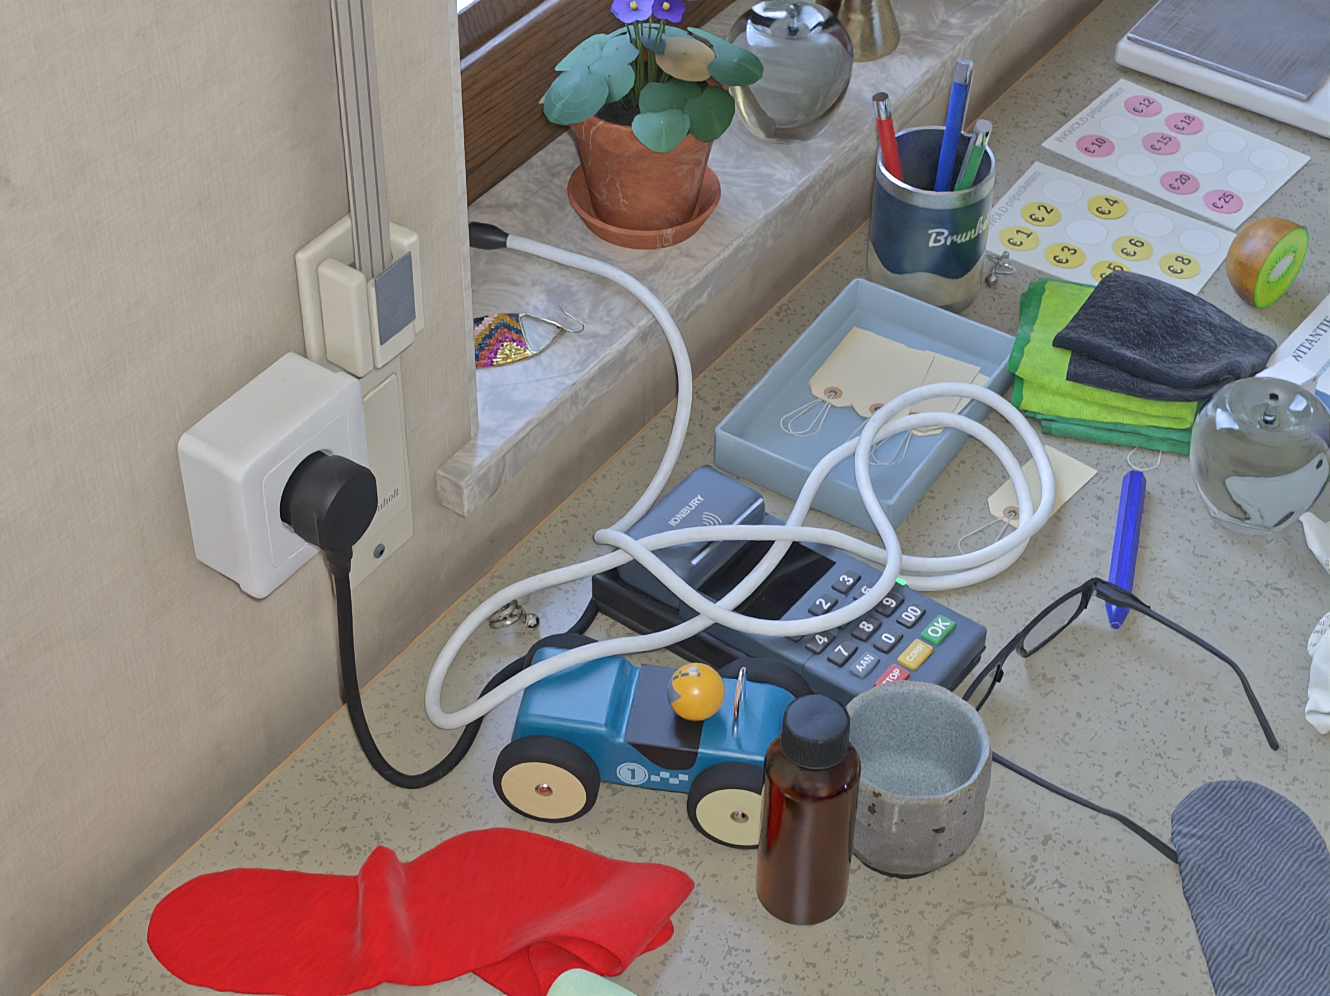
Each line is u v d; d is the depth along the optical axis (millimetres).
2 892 1065
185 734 1138
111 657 1060
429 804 1168
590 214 1389
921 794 1159
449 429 1228
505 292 1344
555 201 1409
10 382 927
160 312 987
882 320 1443
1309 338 1434
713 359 1465
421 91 1080
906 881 1138
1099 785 1184
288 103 1001
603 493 1333
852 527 1317
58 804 1073
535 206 1405
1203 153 1585
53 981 1088
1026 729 1210
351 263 1070
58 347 942
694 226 1368
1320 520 1293
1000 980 1097
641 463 1352
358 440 1085
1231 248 1449
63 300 933
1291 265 1459
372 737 1157
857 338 1430
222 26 945
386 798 1170
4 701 1008
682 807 1169
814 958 1104
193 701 1131
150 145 938
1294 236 1440
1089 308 1409
